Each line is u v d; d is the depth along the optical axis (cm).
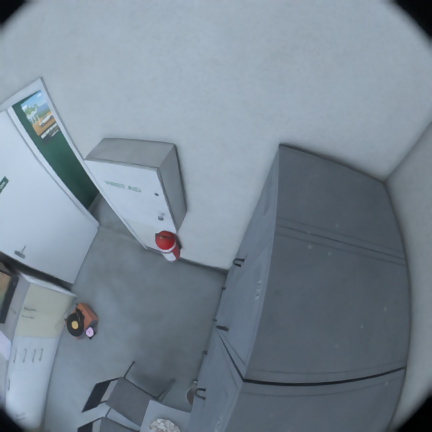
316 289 28.1
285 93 38.2
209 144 61.8
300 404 16.6
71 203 171.5
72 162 188.0
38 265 129.0
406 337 18.5
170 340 162.5
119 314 173.9
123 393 95.7
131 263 208.7
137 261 210.5
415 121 23.7
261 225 52.7
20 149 89.3
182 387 132.9
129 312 176.3
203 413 34.4
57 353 131.9
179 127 58.4
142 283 196.1
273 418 15.7
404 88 19.5
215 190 83.6
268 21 23.1
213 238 131.1
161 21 27.0
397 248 31.3
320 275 29.5
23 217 107.4
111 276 198.1
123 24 27.2
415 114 22.3
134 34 30.4
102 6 20.6
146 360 147.7
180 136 61.8
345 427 10.8
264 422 15.4
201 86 43.4
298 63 29.9
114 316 171.9
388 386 13.2
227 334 53.9
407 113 23.9
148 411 73.0
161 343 160.0
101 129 66.5
